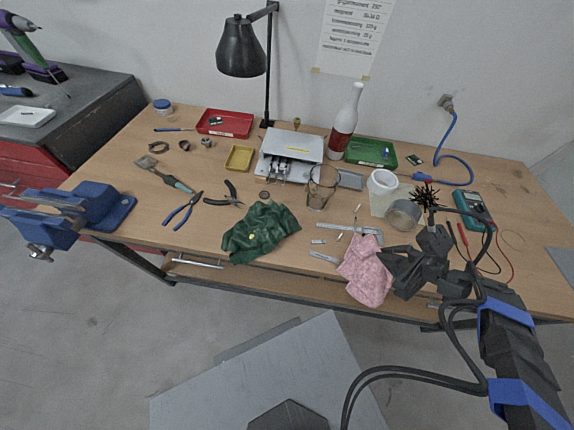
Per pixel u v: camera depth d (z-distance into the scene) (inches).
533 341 8.71
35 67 29.04
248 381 16.64
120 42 31.76
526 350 8.35
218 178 28.12
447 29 25.02
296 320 49.64
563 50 24.98
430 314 46.31
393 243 24.68
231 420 15.28
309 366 17.57
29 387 39.28
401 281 14.92
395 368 10.43
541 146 35.05
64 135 26.33
